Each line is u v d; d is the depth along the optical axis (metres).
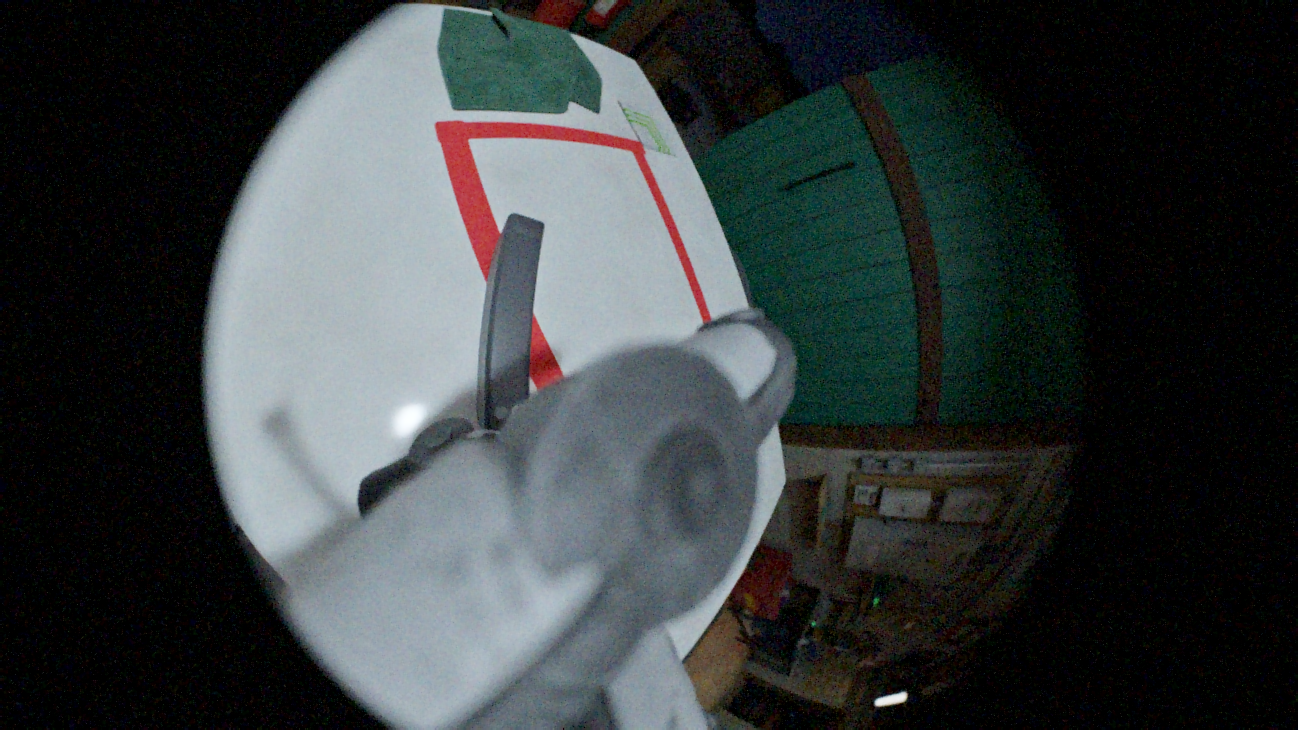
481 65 0.141
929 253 0.668
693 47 2.146
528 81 0.188
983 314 0.557
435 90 0.118
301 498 0.064
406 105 0.103
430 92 0.115
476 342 0.179
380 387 0.124
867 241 0.872
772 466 0.594
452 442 0.052
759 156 1.008
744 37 1.892
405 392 0.138
